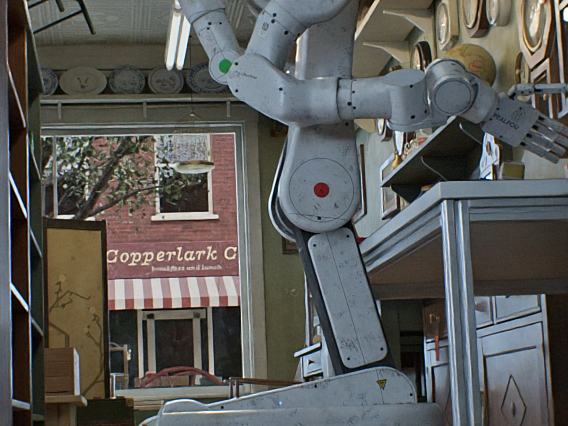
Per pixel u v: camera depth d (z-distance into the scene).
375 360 2.691
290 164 2.674
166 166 12.562
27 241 4.744
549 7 4.587
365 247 2.774
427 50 6.827
